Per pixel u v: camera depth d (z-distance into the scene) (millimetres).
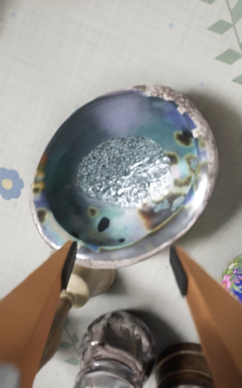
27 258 453
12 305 94
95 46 361
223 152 374
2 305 93
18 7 361
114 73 366
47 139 399
